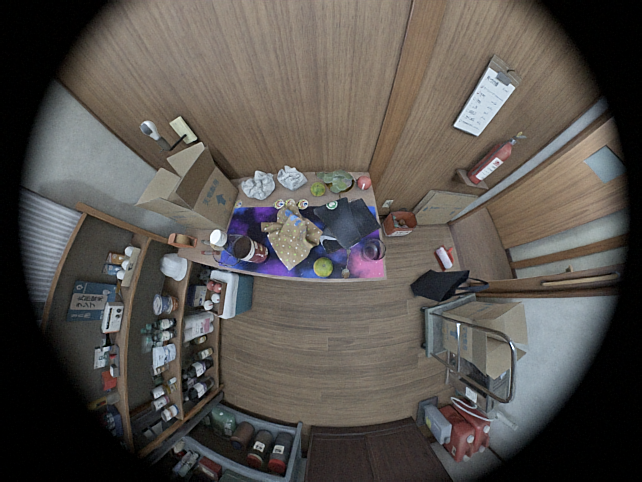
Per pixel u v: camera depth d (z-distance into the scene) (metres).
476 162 0.533
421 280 0.980
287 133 0.549
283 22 0.151
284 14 0.130
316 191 0.623
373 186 0.895
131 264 0.297
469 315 0.509
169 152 0.503
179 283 0.627
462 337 0.461
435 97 0.312
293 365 0.754
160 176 0.410
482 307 0.527
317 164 0.746
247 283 1.029
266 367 0.728
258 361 0.752
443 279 0.781
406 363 0.683
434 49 0.164
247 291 1.007
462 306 0.698
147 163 0.501
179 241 0.472
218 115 0.404
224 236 0.291
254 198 0.688
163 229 0.696
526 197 0.680
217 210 0.539
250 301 1.023
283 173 0.631
